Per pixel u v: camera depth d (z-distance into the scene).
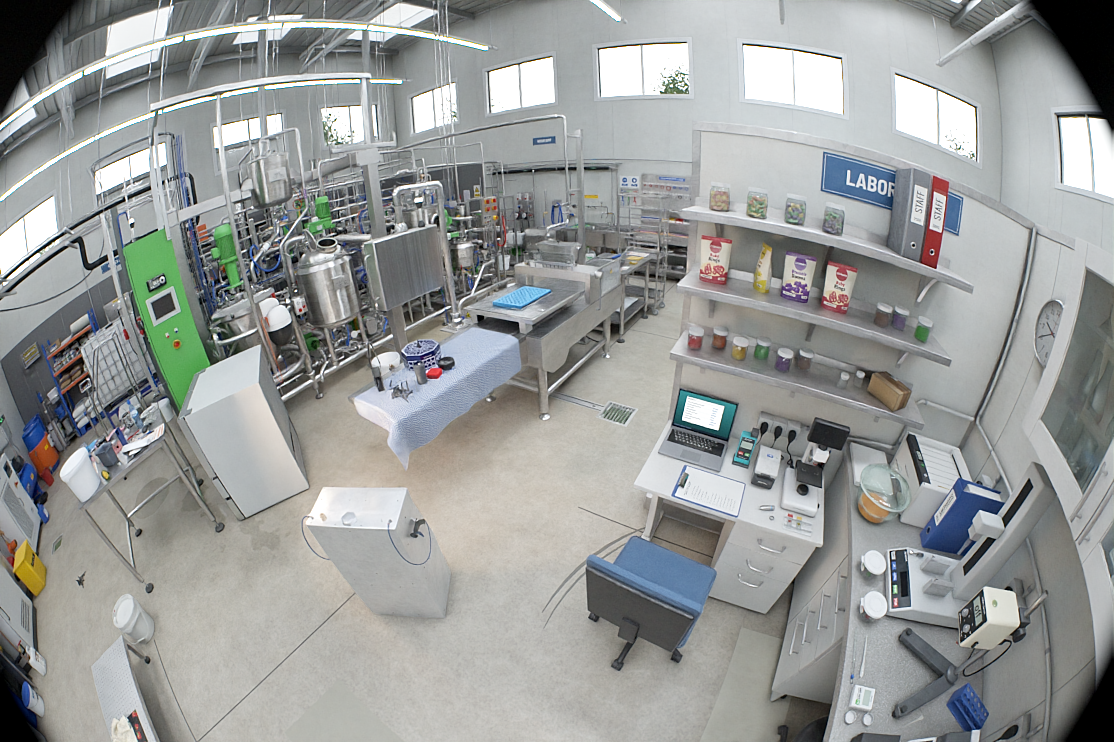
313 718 1.208
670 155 5.899
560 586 2.004
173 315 2.166
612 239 6.731
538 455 2.969
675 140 5.696
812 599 1.310
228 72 3.986
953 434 1.150
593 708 1.394
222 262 2.656
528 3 5.190
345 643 1.628
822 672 0.990
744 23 3.770
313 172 3.365
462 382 2.358
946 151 2.908
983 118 1.980
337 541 1.429
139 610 1.205
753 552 1.523
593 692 1.466
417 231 2.498
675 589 1.485
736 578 1.658
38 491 1.663
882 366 1.292
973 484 0.788
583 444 3.058
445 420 2.313
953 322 0.988
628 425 3.238
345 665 1.514
